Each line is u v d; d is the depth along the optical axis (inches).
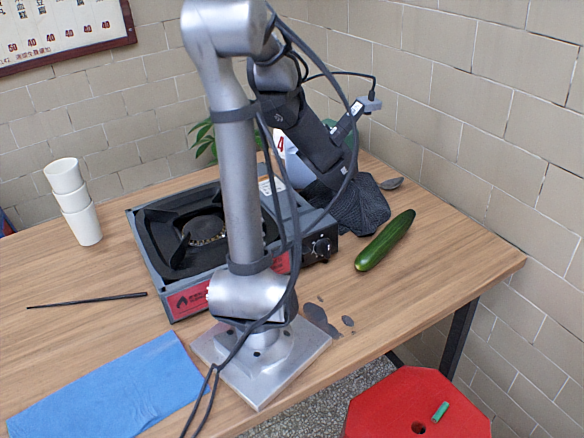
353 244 33.31
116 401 23.19
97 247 35.06
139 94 59.96
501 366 38.70
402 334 26.13
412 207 36.74
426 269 30.50
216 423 22.08
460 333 35.96
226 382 23.82
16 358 25.99
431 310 27.40
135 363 25.17
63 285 31.49
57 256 34.40
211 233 30.60
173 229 31.28
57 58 51.17
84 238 31.83
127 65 57.08
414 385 34.78
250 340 23.56
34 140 55.53
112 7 51.86
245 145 18.33
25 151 55.59
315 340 25.36
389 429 31.84
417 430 45.13
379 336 26.06
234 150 18.26
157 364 24.94
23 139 54.69
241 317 22.60
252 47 15.97
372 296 28.79
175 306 26.57
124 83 58.12
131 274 32.10
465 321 35.00
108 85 57.13
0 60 48.14
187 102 64.29
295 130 28.17
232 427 21.89
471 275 29.65
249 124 18.12
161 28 56.83
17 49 48.56
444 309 27.47
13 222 59.42
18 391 23.94
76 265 33.32
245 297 21.73
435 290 28.79
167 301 26.06
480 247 31.96
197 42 15.90
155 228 31.87
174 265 27.65
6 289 31.42
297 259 18.13
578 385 30.86
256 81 24.63
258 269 21.36
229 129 17.81
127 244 35.13
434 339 47.58
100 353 26.18
